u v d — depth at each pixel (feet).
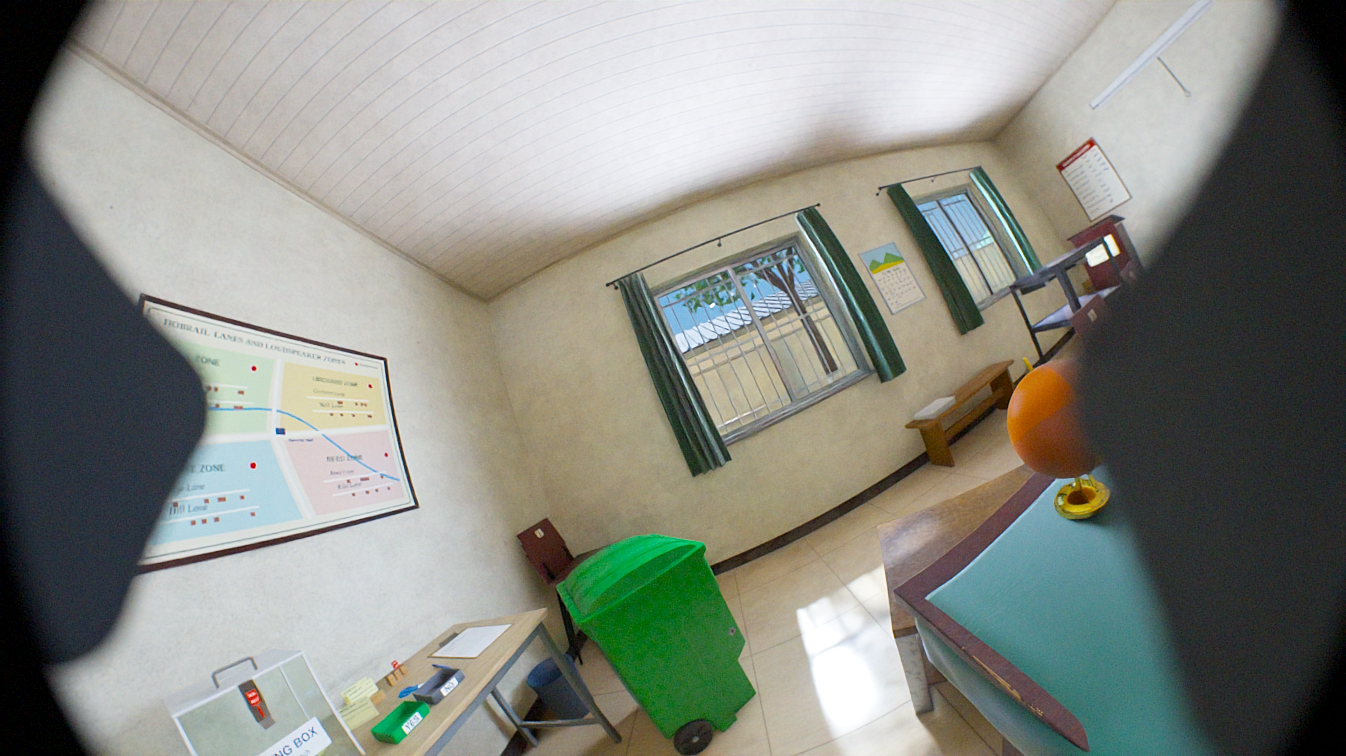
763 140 6.794
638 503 7.364
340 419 2.782
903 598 1.284
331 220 3.082
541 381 7.885
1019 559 0.970
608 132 5.063
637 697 2.313
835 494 7.201
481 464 5.631
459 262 6.303
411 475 3.760
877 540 5.272
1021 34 3.222
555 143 4.770
